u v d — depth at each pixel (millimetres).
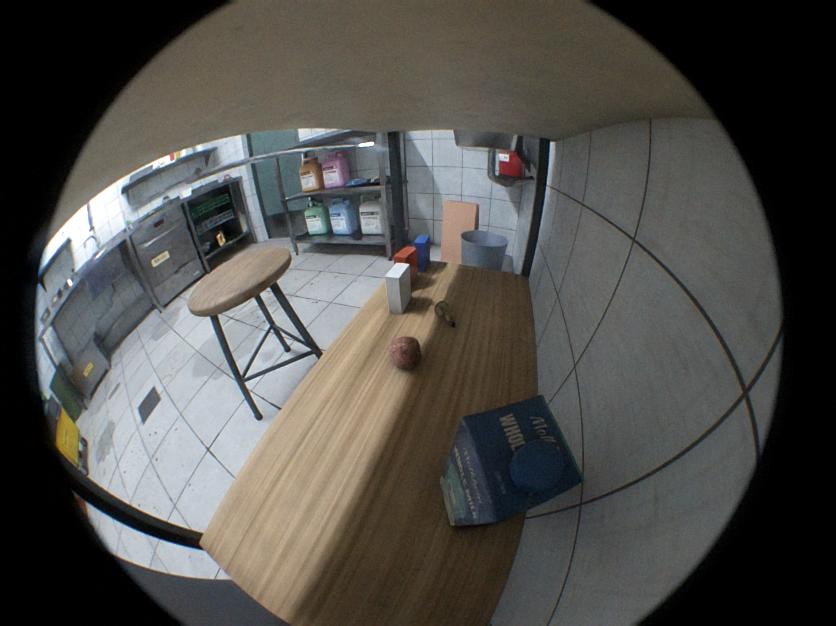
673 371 86
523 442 112
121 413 505
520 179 748
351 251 1676
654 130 60
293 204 1952
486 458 108
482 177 1238
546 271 536
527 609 87
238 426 616
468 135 594
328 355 438
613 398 164
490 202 1331
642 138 84
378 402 356
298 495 237
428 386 376
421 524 213
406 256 545
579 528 122
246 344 936
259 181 1856
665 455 68
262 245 2163
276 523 199
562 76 71
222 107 84
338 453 290
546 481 84
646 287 133
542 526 190
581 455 188
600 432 168
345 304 1130
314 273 1434
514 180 761
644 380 121
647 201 114
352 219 1535
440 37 57
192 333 1029
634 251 152
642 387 122
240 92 76
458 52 76
